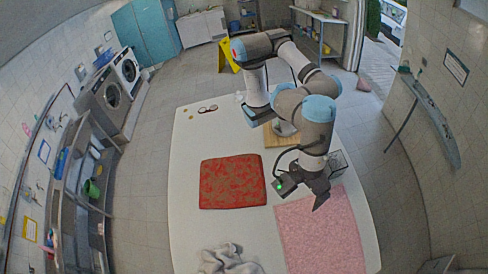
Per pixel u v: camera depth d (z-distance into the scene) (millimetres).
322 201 314
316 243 424
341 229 432
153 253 1064
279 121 684
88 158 1544
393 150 1369
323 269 347
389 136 1499
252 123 573
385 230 856
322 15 2012
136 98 2431
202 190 608
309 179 329
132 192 1535
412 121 1126
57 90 867
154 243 1143
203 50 3610
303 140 293
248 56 417
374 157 1397
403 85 1180
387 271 496
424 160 897
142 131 2161
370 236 370
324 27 2580
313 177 323
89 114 1294
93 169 1606
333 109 241
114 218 1285
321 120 247
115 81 1859
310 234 452
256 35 411
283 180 332
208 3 3415
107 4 1647
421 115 940
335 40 2416
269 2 3214
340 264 338
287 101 323
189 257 442
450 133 377
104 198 1278
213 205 567
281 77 2453
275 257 423
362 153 1467
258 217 531
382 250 722
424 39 532
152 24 2589
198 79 2756
